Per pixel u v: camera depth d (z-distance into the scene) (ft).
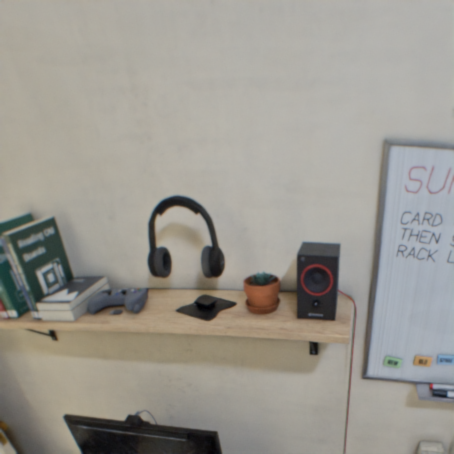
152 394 4.224
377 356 3.459
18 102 2.458
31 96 2.424
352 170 2.526
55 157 2.676
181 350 3.773
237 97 2.303
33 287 2.777
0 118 2.540
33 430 5.068
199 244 3.042
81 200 2.885
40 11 2.132
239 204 2.791
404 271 2.919
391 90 2.164
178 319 2.831
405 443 4.143
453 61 2.018
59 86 2.364
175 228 2.973
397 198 2.573
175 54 2.177
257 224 2.878
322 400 3.926
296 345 3.553
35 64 2.302
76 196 2.866
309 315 2.769
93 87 2.345
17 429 5.127
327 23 1.990
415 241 2.753
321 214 2.764
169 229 2.983
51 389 4.441
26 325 2.929
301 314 2.773
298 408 4.041
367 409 3.916
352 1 1.916
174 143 2.539
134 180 2.743
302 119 2.350
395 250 2.823
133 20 2.093
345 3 1.925
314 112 2.312
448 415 3.811
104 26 2.130
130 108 2.407
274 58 2.134
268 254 3.028
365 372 3.574
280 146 2.483
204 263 2.659
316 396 3.904
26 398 4.635
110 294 2.961
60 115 2.480
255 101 2.308
